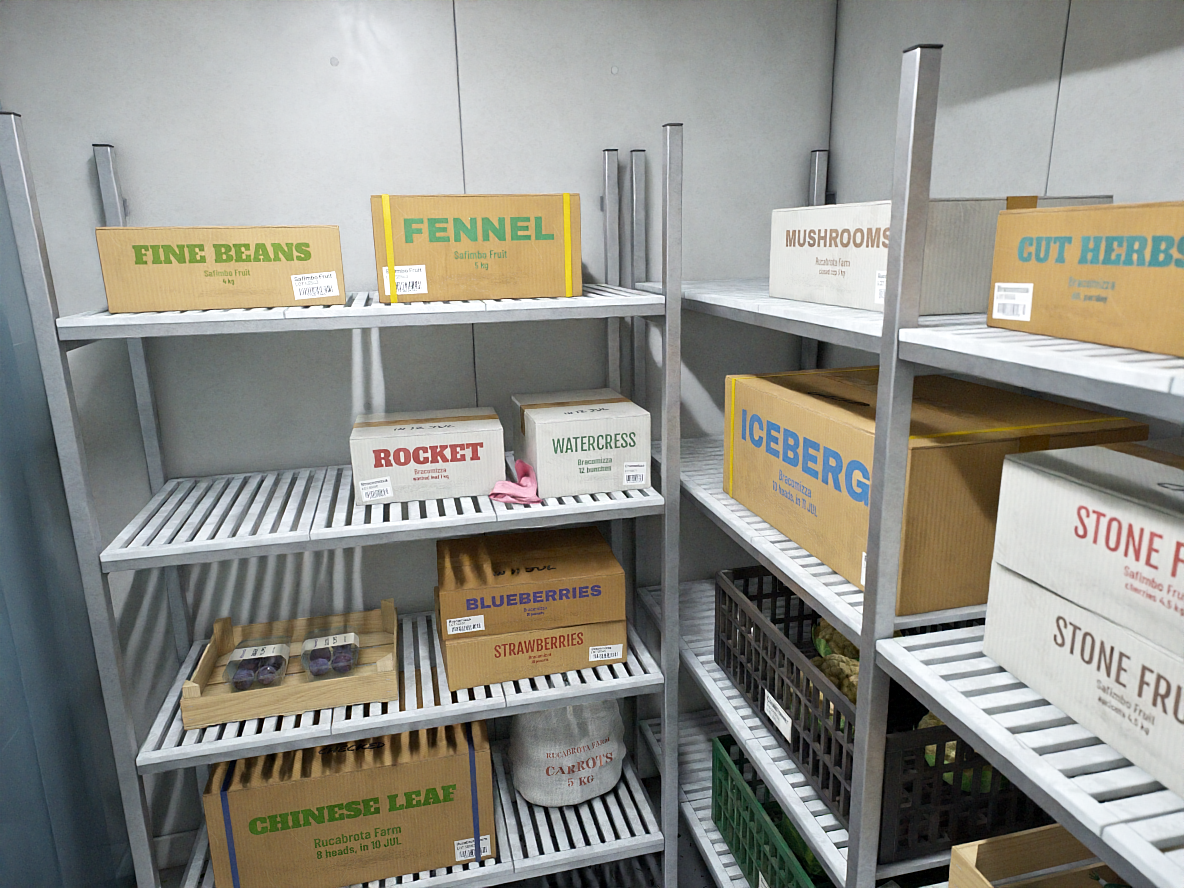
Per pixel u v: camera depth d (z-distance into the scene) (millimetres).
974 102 1526
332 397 1878
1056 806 764
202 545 1411
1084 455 910
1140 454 908
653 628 2229
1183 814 726
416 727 1594
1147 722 772
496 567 1733
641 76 1873
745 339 2091
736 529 1448
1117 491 786
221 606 1931
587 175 1896
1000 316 911
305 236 1412
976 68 1515
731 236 2016
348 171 1772
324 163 1757
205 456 1842
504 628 1669
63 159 1644
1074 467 866
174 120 1673
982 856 1035
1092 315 783
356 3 1701
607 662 1750
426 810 1687
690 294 1581
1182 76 1137
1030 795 796
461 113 1800
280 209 1758
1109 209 758
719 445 1991
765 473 1442
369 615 1892
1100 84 1262
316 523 1502
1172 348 699
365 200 1794
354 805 1647
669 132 1433
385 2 1713
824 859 1226
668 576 1644
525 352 1961
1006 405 1261
